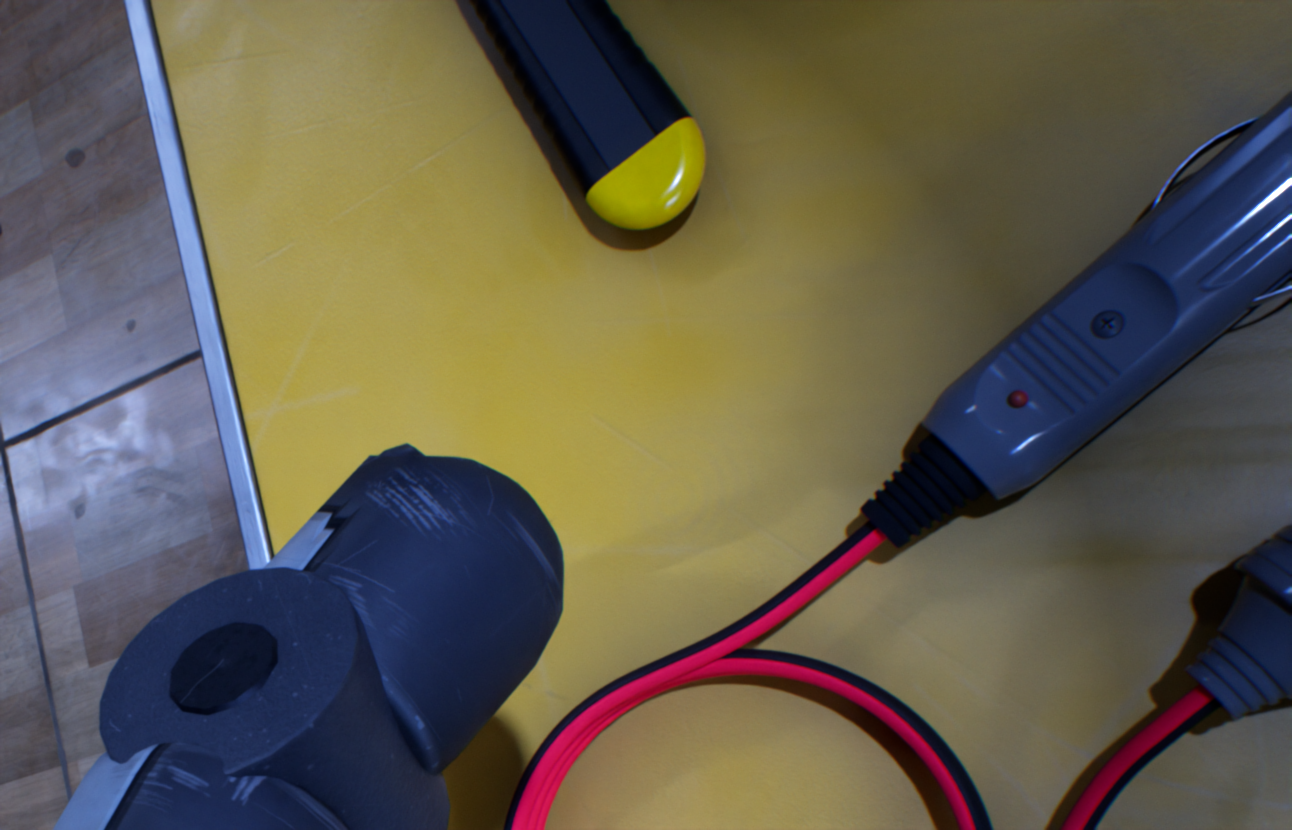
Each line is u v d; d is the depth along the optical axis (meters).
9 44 1.712
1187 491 0.224
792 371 0.254
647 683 0.250
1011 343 0.221
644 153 0.255
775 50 0.257
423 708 0.132
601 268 0.271
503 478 0.139
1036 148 0.235
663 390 0.265
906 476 0.231
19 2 1.707
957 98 0.242
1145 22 0.228
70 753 1.634
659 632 0.264
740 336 0.258
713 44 0.262
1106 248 0.230
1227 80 0.223
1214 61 0.224
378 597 0.131
